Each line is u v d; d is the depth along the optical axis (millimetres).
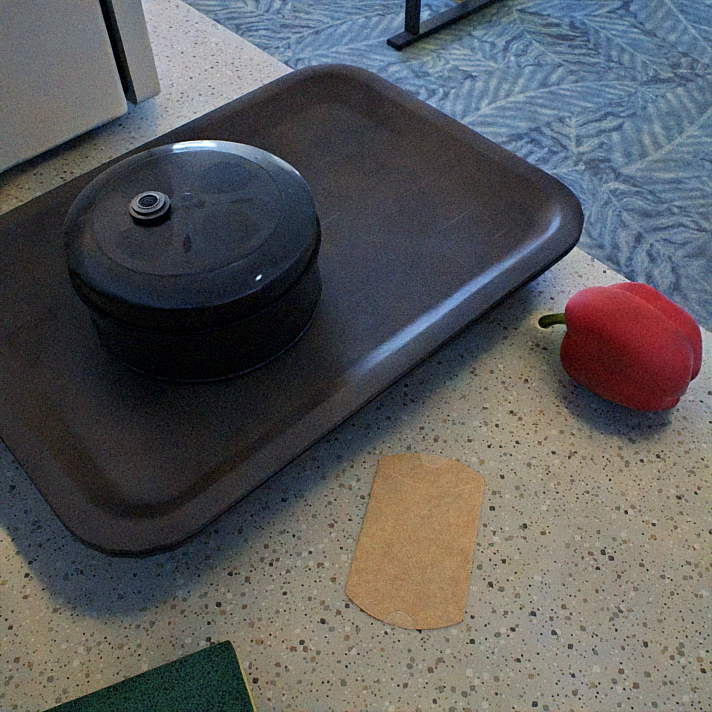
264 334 455
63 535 449
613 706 386
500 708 386
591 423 494
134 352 456
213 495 397
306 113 643
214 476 415
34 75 609
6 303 511
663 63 2437
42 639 411
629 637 408
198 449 437
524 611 418
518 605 420
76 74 634
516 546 442
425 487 465
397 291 513
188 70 765
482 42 2526
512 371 521
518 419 497
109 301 422
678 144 2166
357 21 2622
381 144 615
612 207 1997
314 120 637
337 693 392
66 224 456
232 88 743
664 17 2625
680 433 488
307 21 2627
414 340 462
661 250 1894
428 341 461
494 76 2395
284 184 470
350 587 426
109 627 415
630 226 1950
